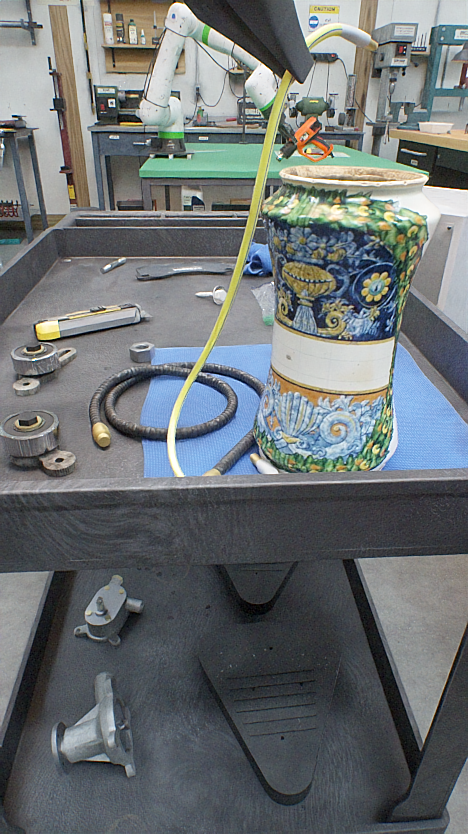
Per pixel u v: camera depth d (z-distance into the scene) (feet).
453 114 15.698
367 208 1.188
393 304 1.351
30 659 3.053
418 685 3.753
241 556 1.404
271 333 2.672
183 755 2.781
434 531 1.406
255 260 3.553
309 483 1.284
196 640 3.375
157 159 8.939
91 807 2.570
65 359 2.315
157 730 2.889
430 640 4.070
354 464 1.515
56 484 1.262
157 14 13.950
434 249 4.359
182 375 2.183
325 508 1.339
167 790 2.639
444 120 15.763
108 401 1.963
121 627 3.441
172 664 3.229
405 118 10.231
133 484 1.267
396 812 2.322
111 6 13.799
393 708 2.962
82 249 3.846
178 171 7.606
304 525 1.363
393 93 15.314
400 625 4.183
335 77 15.013
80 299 3.081
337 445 1.493
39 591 4.418
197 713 2.973
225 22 0.989
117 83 14.727
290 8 0.967
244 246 1.250
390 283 1.295
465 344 2.075
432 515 1.376
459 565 4.737
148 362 2.355
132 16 13.935
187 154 9.092
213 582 3.783
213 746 2.822
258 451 1.759
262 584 3.632
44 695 3.049
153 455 1.726
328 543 1.402
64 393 2.096
